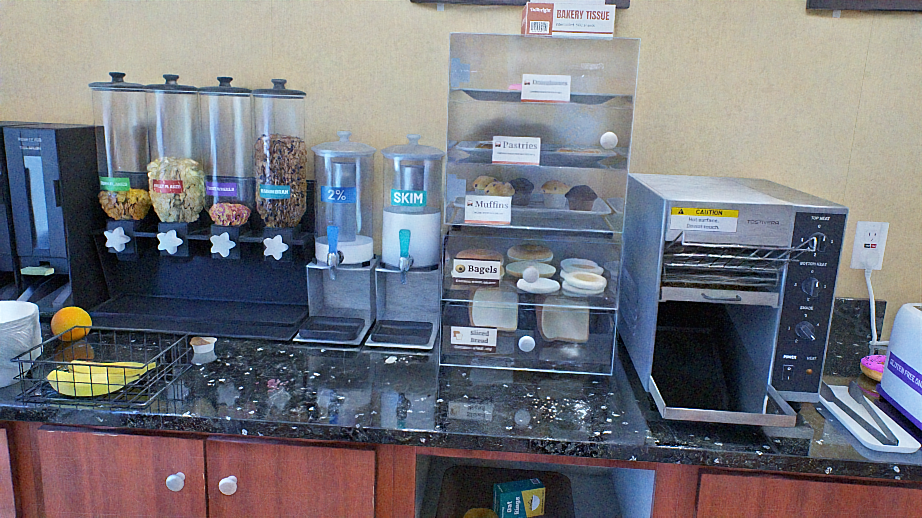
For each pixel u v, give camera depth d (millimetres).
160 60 1727
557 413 1272
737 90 1654
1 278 1723
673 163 1700
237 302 1799
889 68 1622
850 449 1183
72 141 1614
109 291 1759
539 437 1180
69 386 1247
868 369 1487
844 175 1681
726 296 1265
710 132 1679
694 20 1626
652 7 1626
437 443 1191
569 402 1319
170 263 1805
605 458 1177
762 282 1304
